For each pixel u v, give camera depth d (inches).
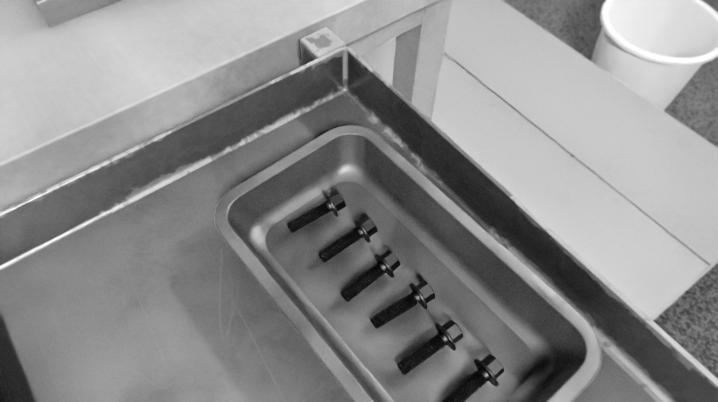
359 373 11.59
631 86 55.52
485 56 55.75
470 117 50.92
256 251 13.20
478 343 12.09
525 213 12.38
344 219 13.94
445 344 11.67
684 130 50.04
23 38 16.28
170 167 14.49
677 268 41.98
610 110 51.46
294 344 12.17
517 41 57.08
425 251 13.42
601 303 11.75
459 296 12.74
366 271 13.10
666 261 42.32
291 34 16.53
